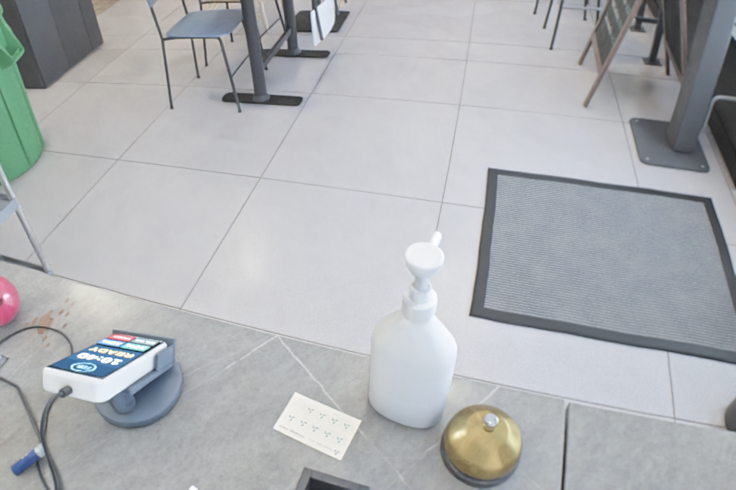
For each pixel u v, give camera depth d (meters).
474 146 2.413
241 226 2.297
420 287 0.470
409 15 3.706
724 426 1.208
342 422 0.600
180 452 0.611
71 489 0.596
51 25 3.780
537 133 2.398
